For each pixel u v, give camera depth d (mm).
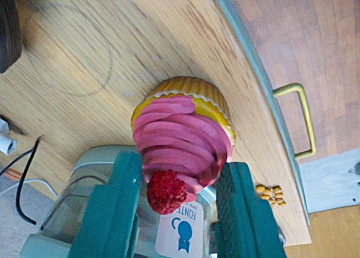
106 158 181
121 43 118
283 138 189
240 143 163
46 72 142
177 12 99
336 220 1708
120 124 171
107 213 66
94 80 142
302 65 857
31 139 221
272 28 772
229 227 80
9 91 165
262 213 71
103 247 55
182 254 136
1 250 285
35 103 171
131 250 77
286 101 1024
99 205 68
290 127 1146
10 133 222
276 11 715
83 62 132
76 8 103
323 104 979
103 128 179
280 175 186
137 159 91
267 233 64
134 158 91
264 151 165
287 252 1807
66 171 262
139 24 107
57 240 120
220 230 88
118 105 156
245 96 130
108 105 158
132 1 98
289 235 312
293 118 1094
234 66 116
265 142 157
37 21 111
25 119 193
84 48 123
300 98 226
